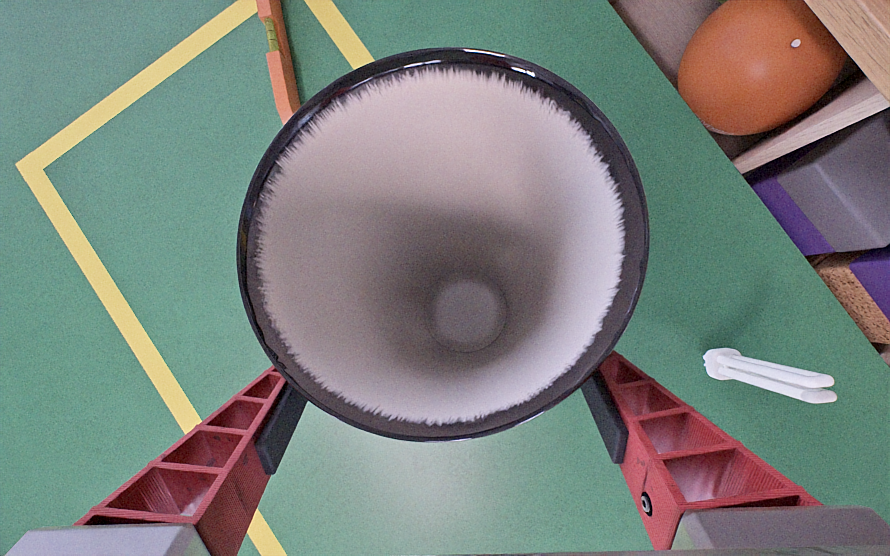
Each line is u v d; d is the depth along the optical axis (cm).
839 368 48.6
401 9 53.7
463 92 10.0
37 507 55.4
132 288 55.3
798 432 48.8
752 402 49.2
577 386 7.3
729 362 44.0
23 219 56.7
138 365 54.9
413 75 9.7
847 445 48.3
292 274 9.9
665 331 50.2
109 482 54.7
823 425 48.6
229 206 54.6
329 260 11.6
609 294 8.3
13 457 55.8
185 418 54.2
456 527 51.3
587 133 8.8
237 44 55.2
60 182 56.4
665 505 6.0
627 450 7.4
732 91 60.2
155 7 56.2
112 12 56.6
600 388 8.3
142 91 55.9
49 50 57.1
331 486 52.6
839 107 49.6
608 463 50.2
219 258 54.5
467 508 51.3
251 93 54.8
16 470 55.7
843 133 57.3
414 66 9.5
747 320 49.5
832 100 59.5
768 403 49.1
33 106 57.1
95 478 54.9
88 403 55.3
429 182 13.3
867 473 48.1
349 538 52.2
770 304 49.4
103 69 56.4
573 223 10.5
